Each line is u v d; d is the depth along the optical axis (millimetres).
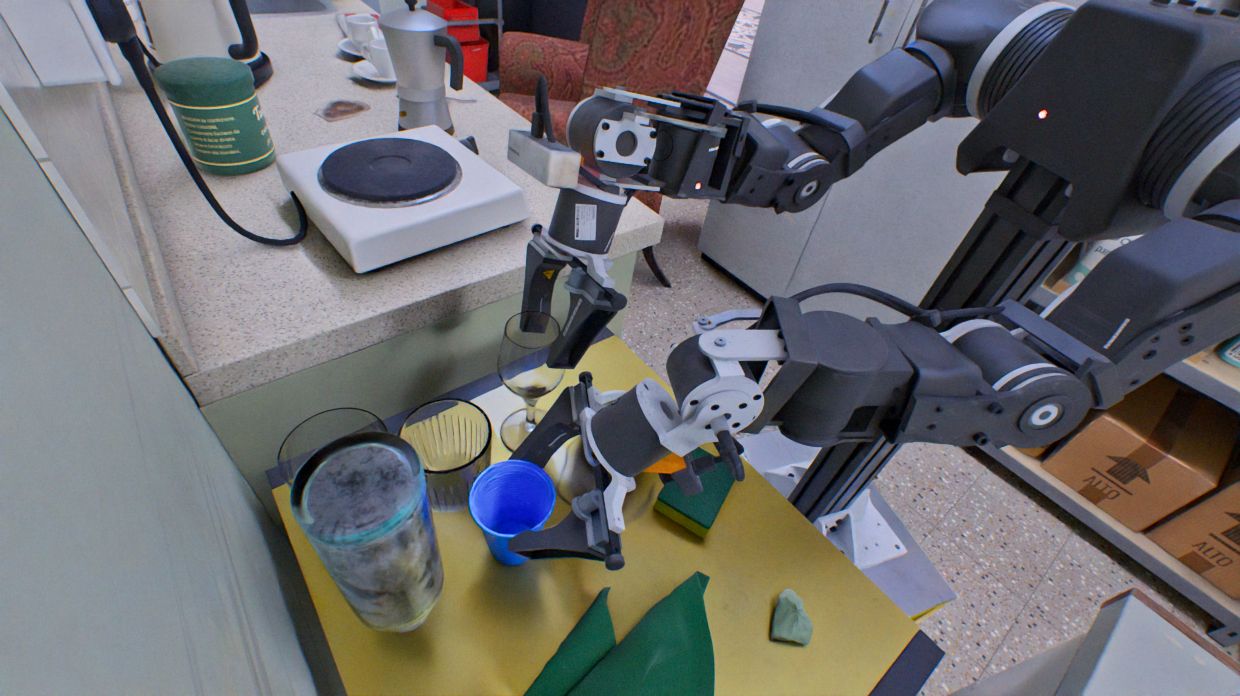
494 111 960
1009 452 1575
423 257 626
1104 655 381
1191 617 1371
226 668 257
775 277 1976
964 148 504
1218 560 1309
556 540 377
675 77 1552
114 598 181
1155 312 335
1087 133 412
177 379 454
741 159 482
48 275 258
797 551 520
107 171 531
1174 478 1311
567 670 418
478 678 413
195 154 688
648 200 1849
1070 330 380
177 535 274
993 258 518
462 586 461
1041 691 410
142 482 258
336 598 442
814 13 1524
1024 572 1409
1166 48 363
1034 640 1282
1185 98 367
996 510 1541
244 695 265
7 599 130
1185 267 331
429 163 648
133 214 541
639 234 739
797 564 510
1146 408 1425
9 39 365
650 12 1423
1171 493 1326
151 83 474
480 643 430
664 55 1503
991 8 490
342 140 813
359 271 567
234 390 501
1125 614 406
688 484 427
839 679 442
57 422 198
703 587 482
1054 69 426
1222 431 1394
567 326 445
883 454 730
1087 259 1286
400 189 597
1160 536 1388
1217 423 1415
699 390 342
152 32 835
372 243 557
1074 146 421
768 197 510
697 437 362
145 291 443
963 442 362
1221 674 381
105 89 794
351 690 398
